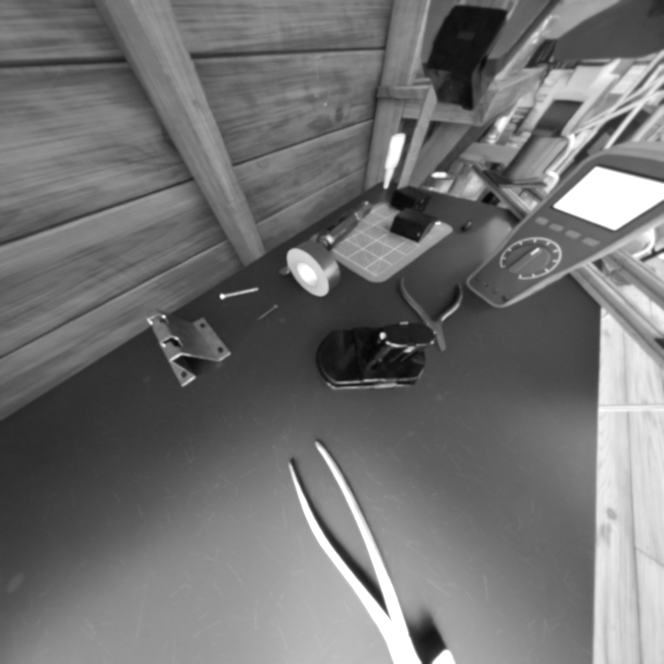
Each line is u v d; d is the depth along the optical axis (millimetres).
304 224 590
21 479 186
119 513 170
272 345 264
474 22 170
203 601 141
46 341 289
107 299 317
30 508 173
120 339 369
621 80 809
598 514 647
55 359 310
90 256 273
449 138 519
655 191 145
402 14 403
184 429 207
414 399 218
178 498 174
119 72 209
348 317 288
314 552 153
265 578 146
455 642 128
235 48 265
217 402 222
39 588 147
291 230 560
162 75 191
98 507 172
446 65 190
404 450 190
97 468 189
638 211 155
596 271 302
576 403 210
